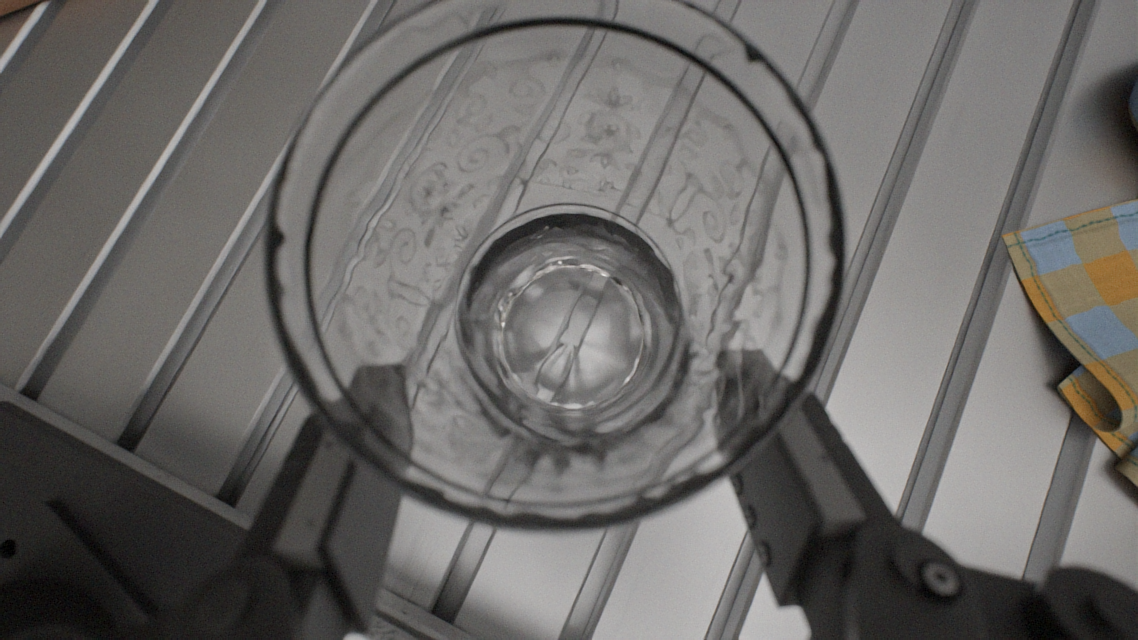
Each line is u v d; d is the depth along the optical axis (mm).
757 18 225
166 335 208
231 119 224
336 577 66
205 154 221
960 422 193
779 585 76
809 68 233
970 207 207
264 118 223
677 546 188
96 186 220
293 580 63
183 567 157
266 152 220
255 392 203
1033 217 206
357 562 72
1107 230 203
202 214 216
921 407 194
